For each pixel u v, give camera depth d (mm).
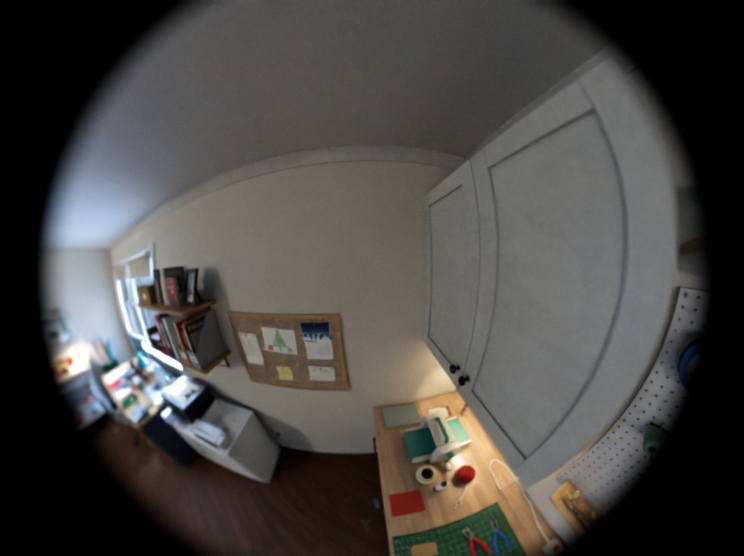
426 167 699
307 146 562
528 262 222
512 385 222
